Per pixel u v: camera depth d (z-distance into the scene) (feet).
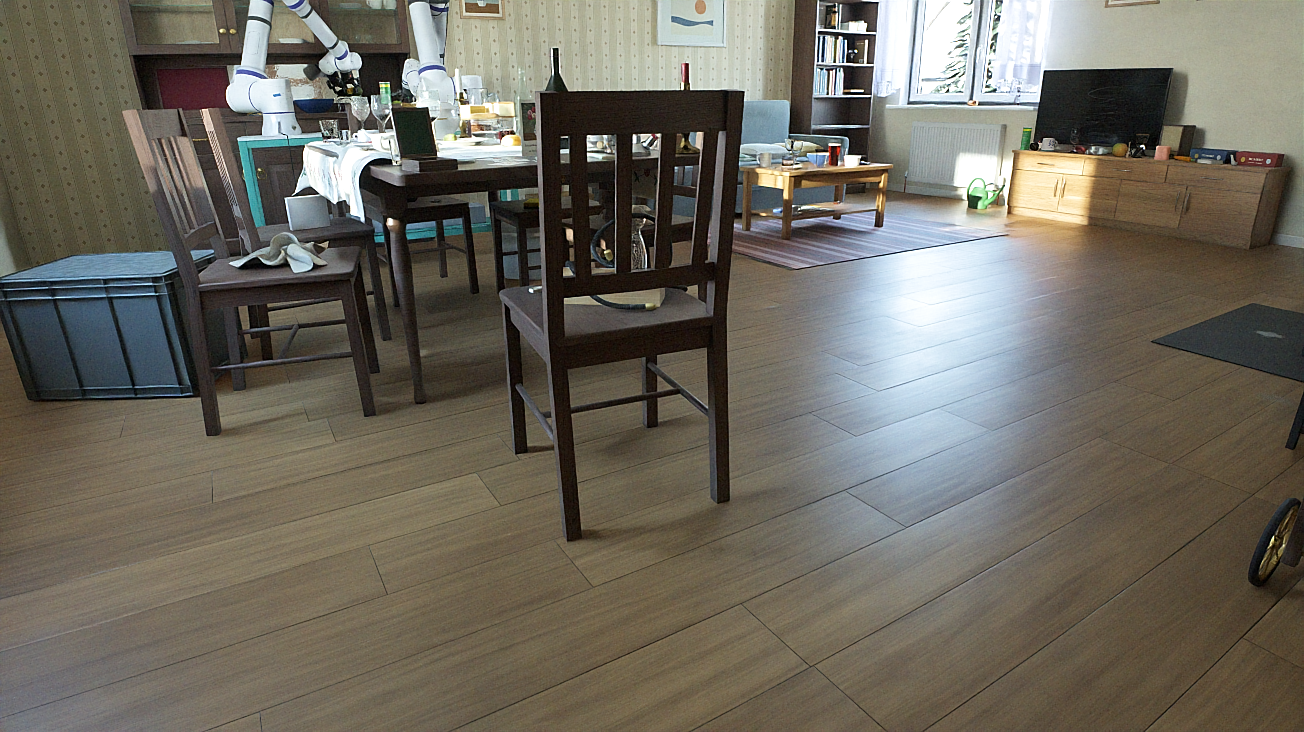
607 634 4.126
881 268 12.910
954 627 4.118
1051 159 17.601
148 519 5.302
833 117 22.865
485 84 16.949
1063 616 4.173
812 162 16.529
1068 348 8.694
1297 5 13.803
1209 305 10.451
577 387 7.721
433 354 8.804
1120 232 16.293
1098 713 3.485
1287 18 13.998
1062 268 12.809
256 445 6.482
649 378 6.550
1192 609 4.182
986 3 20.034
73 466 6.108
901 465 5.976
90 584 4.551
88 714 3.534
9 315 7.130
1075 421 6.720
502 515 5.344
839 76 21.482
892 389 7.544
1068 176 17.319
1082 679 3.703
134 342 7.347
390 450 6.367
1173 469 5.801
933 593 4.413
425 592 4.498
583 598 4.432
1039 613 4.206
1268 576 4.377
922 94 22.546
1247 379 7.643
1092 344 8.825
